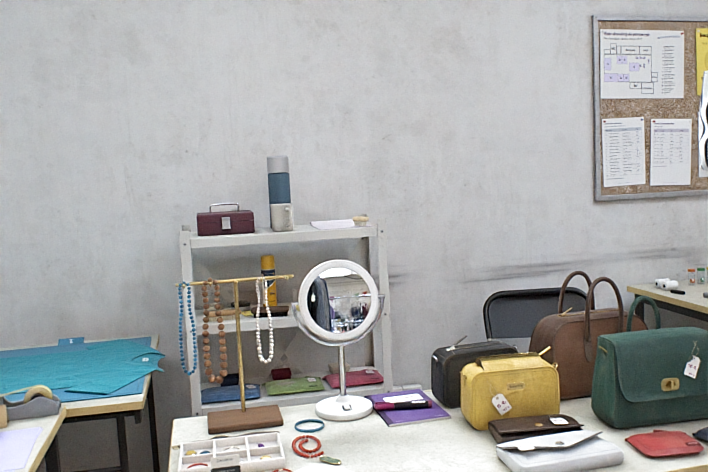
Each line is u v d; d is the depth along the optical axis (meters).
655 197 3.140
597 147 3.035
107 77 2.593
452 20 2.862
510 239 3.003
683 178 3.146
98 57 2.580
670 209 3.162
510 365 1.514
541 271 3.048
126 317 2.684
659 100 3.088
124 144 2.627
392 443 1.463
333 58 2.770
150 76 2.626
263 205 2.761
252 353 2.802
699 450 1.325
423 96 2.863
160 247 2.689
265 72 2.717
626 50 3.028
